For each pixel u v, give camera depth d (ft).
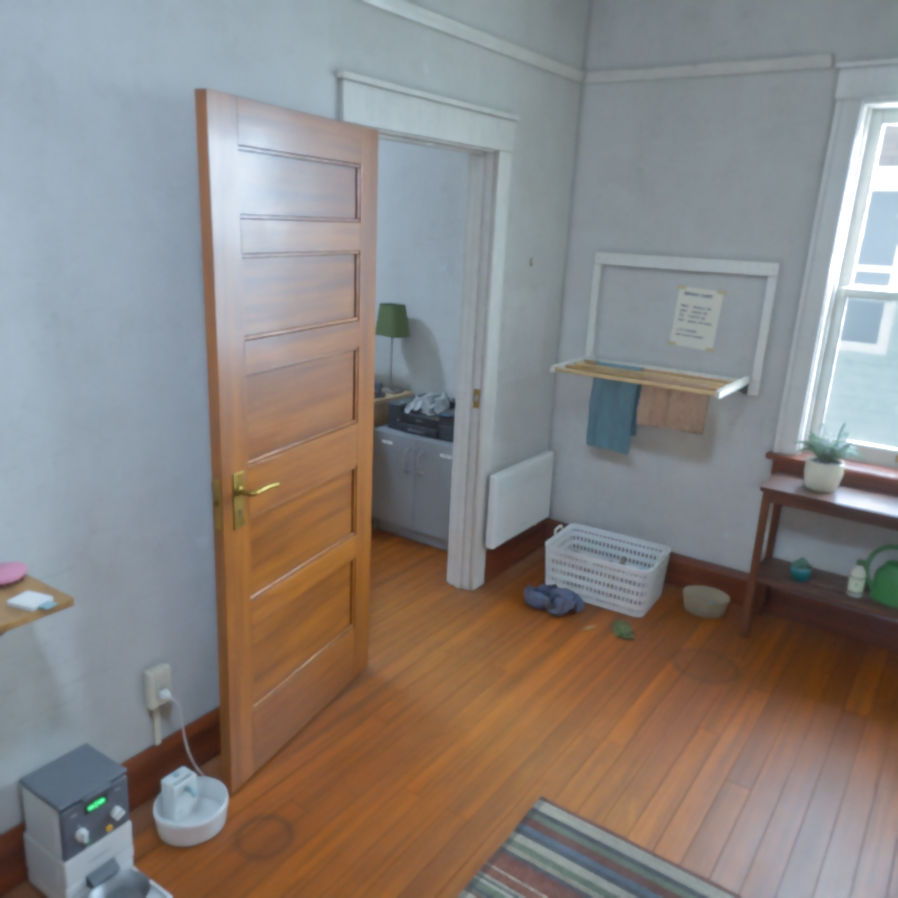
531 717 9.794
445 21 9.558
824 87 10.915
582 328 13.628
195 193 7.254
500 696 10.187
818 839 8.118
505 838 7.887
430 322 15.409
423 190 14.873
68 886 6.769
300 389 8.256
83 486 6.913
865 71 10.559
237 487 7.474
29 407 6.389
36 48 5.925
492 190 11.248
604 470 13.952
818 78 10.933
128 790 7.924
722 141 11.767
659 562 12.472
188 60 6.947
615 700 10.233
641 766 9.026
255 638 8.243
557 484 14.551
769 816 8.385
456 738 9.332
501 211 11.430
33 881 7.088
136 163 6.730
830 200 11.086
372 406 9.632
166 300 7.222
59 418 6.612
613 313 13.257
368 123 8.828
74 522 6.913
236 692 8.020
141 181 6.798
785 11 10.996
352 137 8.328
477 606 12.503
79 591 7.090
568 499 14.486
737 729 9.787
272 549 8.260
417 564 13.897
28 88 5.930
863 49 10.588
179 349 7.439
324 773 8.658
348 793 8.382
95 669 7.394
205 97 6.370
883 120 11.041
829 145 10.939
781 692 10.618
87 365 6.720
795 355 11.744
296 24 7.832
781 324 11.822
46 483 6.633
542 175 12.314
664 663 11.156
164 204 7.018
